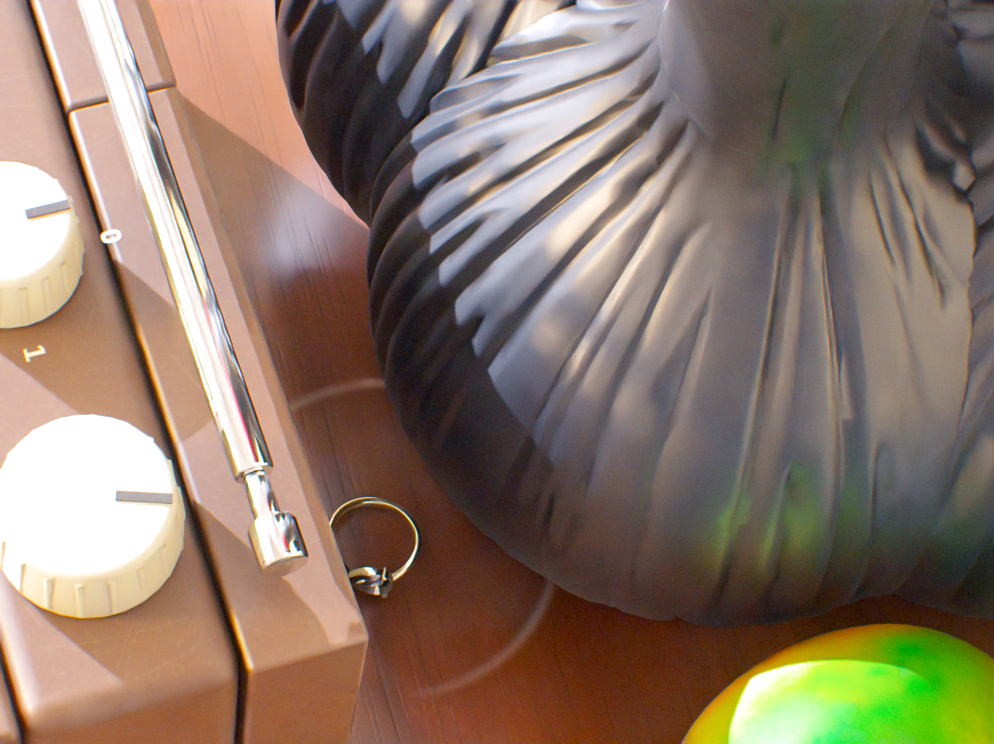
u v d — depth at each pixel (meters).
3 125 0.449
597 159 0.449
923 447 0.461
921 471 0.464
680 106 0.431
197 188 0.448
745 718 0.458
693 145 0.433
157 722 0.415
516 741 0.533
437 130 0.481
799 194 0.433
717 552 0.466
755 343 0.445
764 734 0.452
